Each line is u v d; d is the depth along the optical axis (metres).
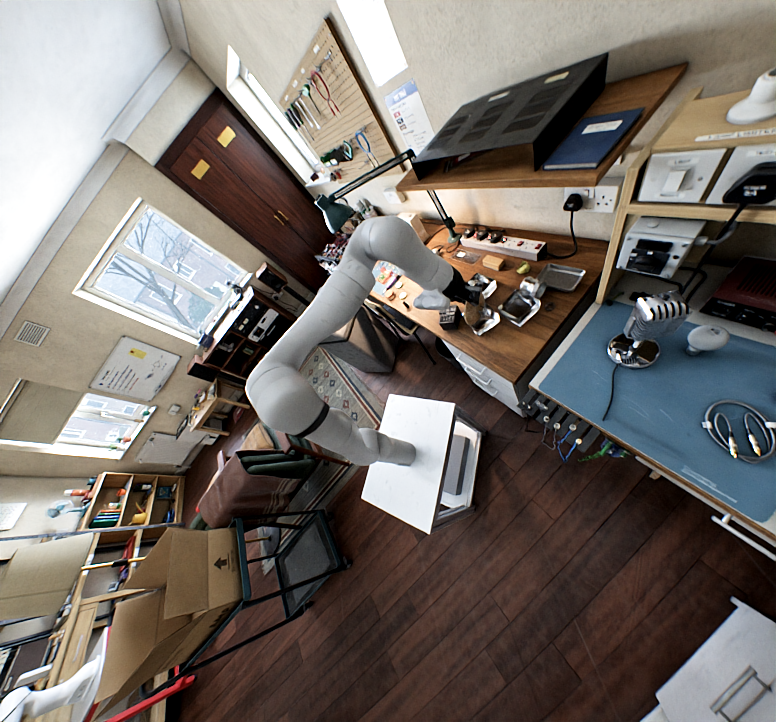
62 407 2.416
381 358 1.873
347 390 2.214
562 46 0.460
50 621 1.838
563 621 0.871
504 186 0.525
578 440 0.559
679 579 0.758
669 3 0.338
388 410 1.058
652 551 0.822
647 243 0.410
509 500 1.163
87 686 1.332
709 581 0.720
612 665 0.755
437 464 0.831
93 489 2.583
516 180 0.491
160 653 0.738
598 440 1.063
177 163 1.875
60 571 0.950
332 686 1.207
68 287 1.971
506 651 0.919
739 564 0.700
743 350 0.468
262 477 1.209
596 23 0.405
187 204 2.176
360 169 1.301
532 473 1.159
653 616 0.754
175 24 1.346
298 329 0.358
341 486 1.782
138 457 2.987
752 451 0.408
